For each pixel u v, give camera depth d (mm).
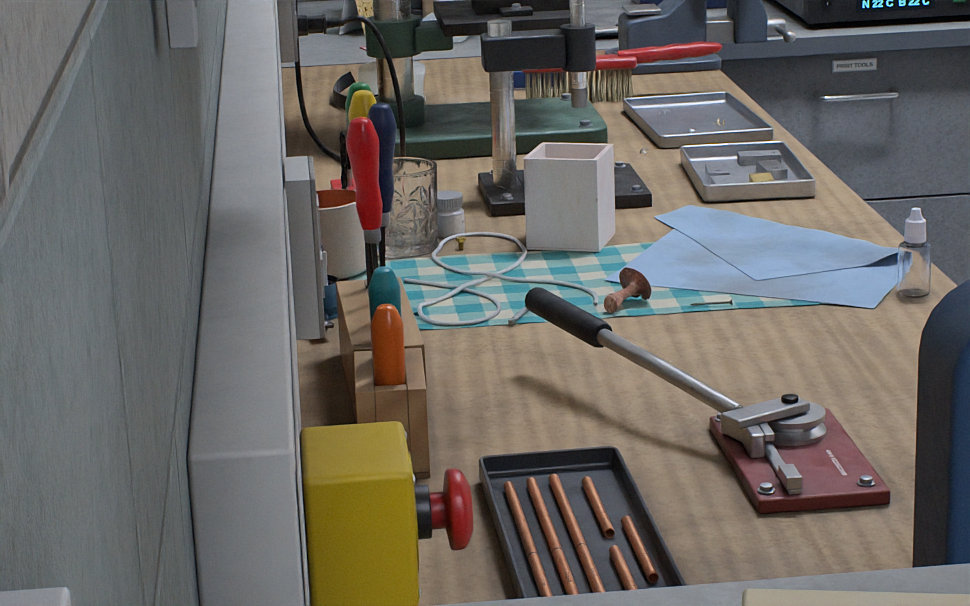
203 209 1272
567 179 2204
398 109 2506
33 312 437
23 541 399
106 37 662
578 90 2410
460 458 1678
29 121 452
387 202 1764
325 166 2641
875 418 1727
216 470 929
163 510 769
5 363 391
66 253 506
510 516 1553
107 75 656
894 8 3403
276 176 1412
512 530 1528
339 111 2951
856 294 2041
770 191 2396
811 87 3411
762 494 1554
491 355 1917
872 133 3445
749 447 1622
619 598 419
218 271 1201
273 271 1196
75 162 542
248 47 1876
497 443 1706
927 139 3458
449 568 1479
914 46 3374
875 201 3482
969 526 1051
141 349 718
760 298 2045
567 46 2389
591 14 3525
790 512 1550
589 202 2204
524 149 2656
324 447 1010
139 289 727
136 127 765
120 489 605
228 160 1462
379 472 977
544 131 2656
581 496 1584
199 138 1284
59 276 488
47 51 495
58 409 469
